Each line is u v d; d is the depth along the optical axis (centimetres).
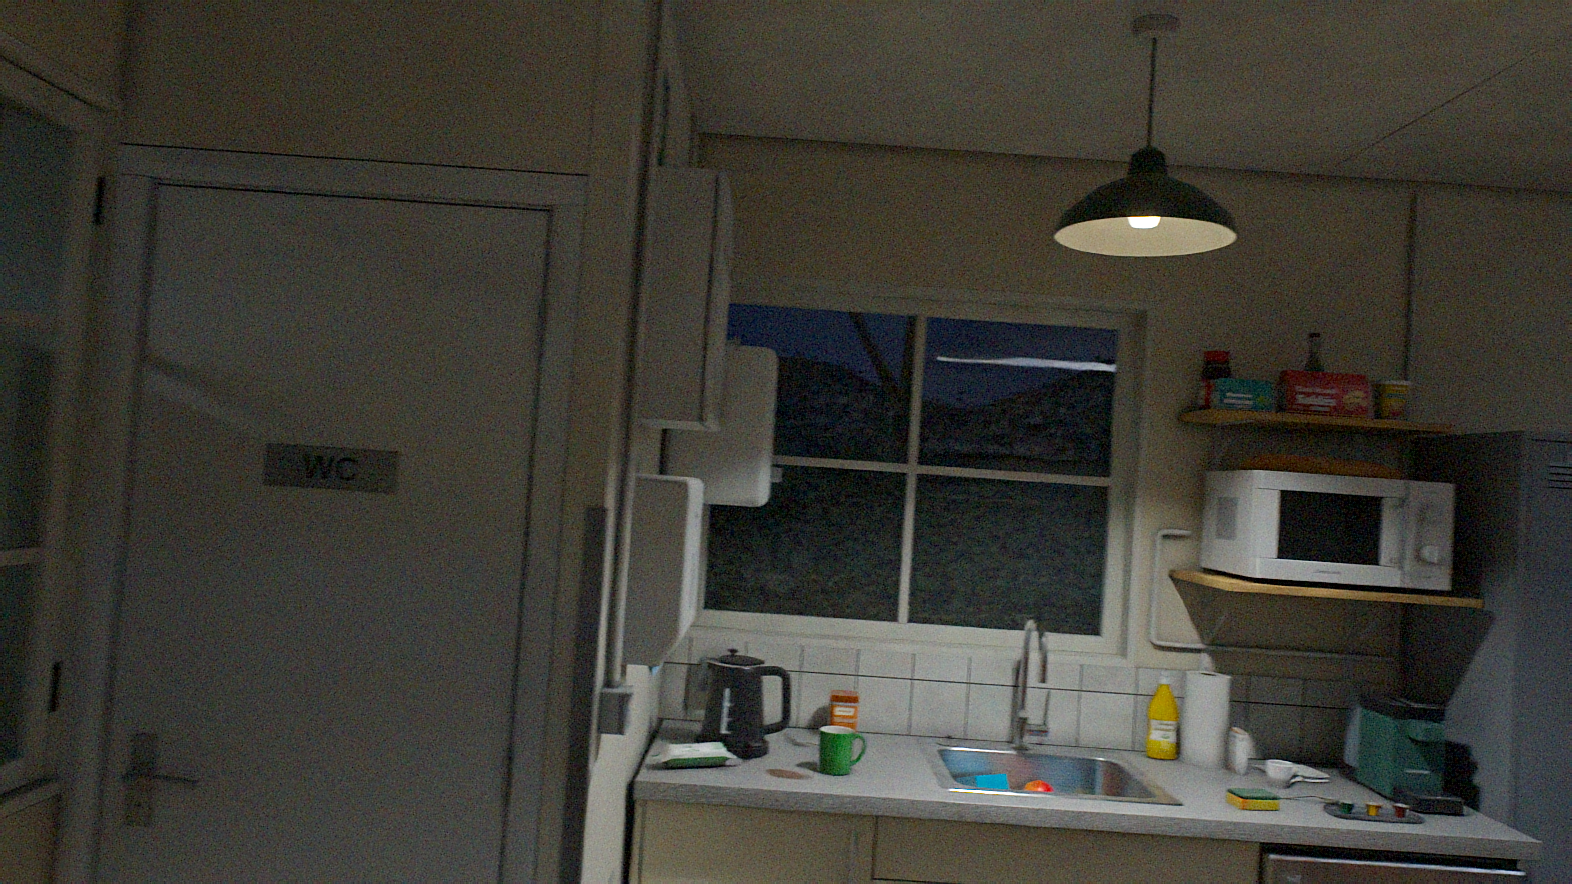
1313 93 250.6
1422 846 240.8
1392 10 207.5
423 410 188.2
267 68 188.7
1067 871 244.4
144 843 185.5
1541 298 308.7
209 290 188.9
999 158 309.7
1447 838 240.9
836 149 309.7
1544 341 308.2
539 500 186.3
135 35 188.8
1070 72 248.1
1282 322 308.2
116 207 187.7
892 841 244.5
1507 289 308.7
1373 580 267.2
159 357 188.4
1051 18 220.9
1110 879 244.3
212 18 188.9
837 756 255.6
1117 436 315.0
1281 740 303.3
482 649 186.8
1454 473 287.5
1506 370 307.9
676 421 206.6
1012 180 309.5
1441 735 261.6
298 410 188.2
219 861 185.4
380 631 186.9
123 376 186.9
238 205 189.4
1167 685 296.3
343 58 188.8
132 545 187.3
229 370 188.4
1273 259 308.9
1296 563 267.3
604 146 188.3
